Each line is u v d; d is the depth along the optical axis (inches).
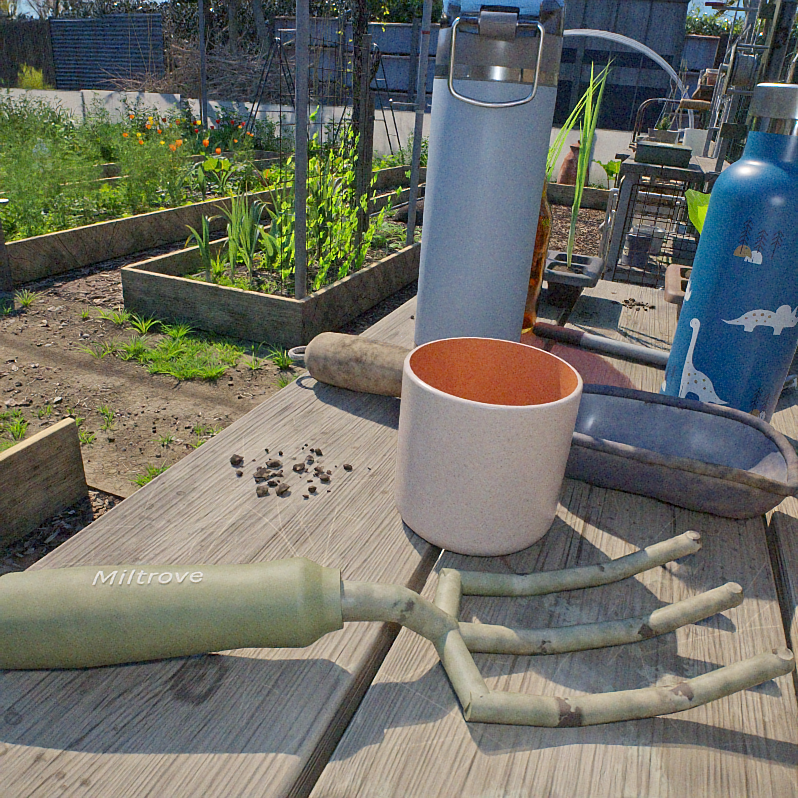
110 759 7.44
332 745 8.63
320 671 8.89
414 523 11.37
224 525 11.68
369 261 135.46
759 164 13.65
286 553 11.11
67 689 8.27
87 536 11.10
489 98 14.67
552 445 10.36
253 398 82.70
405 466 11.26
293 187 128.78
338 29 384.12
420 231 164.22
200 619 8.03
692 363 15.57
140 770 7.36
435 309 17.42
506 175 15.45
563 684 8.95
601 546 11.88
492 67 14.39
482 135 15.05
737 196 13.82
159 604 8.02
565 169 264.86
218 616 8.06
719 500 11.88
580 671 9.18
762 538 12.40
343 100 403.13
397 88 387.62
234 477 13.12
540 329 21.96
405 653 9.29
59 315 105.18
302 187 89.89
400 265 128.07
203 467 13.37
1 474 51.54
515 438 9.98
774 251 13.64
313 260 108.49
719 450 13.86
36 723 7.77
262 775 7.44
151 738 7.75
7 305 108.06
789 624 10.74
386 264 120.95
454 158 15.56
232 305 98.47
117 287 119.98
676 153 77.32
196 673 8.69
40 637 7.82
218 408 79.38
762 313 14.23
